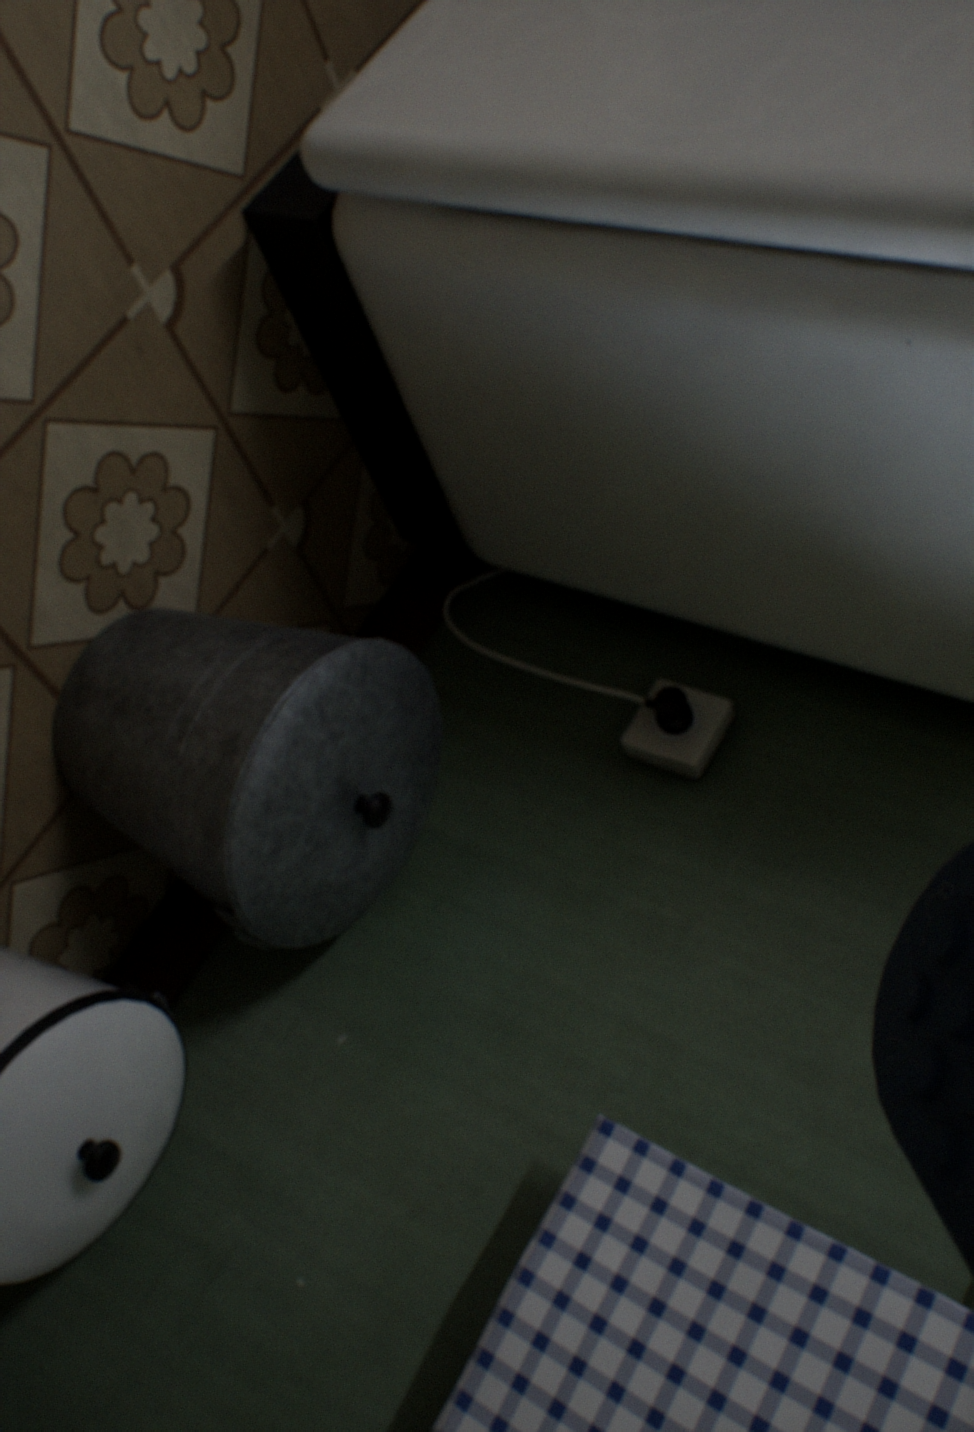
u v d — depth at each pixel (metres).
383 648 1.140
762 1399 0.904
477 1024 1.220
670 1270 0.968
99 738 1.161
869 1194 1.042
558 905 1.268
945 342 0.887
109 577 1.214
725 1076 1.128
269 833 1.072
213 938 1.351
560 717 1.396
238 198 1.209
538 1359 0.959
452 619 1.520
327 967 1.300
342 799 1.129
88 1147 1.026
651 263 0.986
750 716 1.330
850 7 0.953
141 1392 1.113
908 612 1.135
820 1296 0.931
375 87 1.081
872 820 1.227
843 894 1.193
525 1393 0.950
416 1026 1.236
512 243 1.049
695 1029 1.159
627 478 1.195
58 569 1.164
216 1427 1.080
